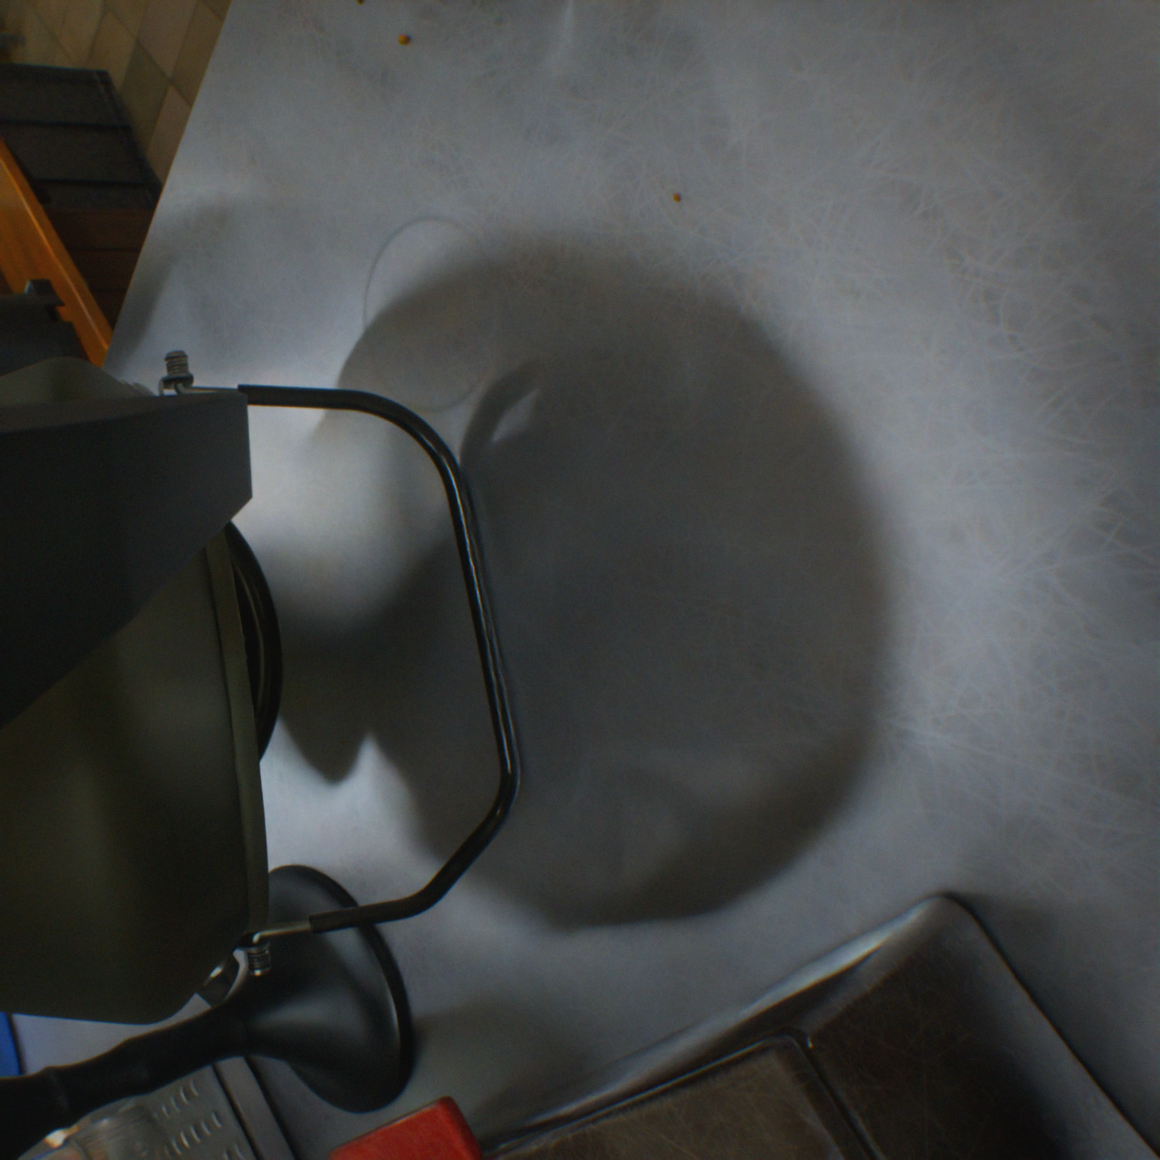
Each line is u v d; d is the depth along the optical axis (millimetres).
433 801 291
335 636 318
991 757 154
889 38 146
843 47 152
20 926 184
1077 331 132
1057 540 140
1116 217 125
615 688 227
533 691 250
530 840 259
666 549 209
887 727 171
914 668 165
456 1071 301
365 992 323
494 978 279
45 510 77
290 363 312
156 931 185
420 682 287
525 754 256
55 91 2152
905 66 145
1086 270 130
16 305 431
